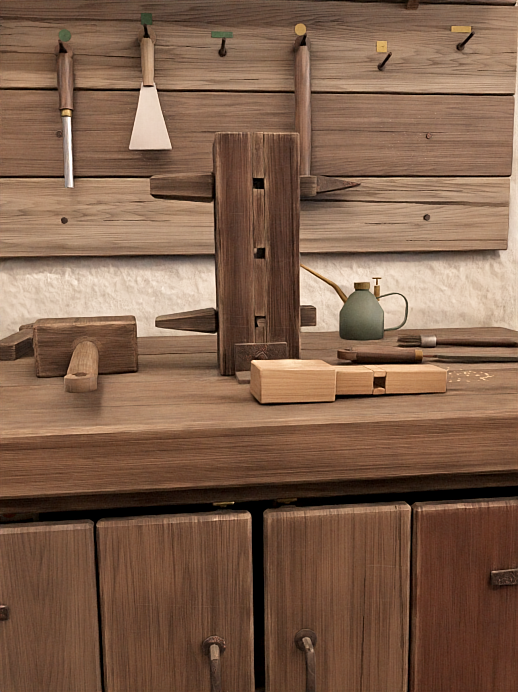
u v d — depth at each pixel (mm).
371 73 1298
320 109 1297
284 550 710
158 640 710
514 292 1426
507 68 1327
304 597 721
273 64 1275
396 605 735
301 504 1270
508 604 752
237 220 886
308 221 1327
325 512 711
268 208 889
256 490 722
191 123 1274
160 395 802
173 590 704
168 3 1237
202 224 1304
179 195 901
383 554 724
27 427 667
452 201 1354
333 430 688
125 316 995
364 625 734
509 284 1422
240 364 909
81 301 1325
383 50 1293
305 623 726
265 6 1258
